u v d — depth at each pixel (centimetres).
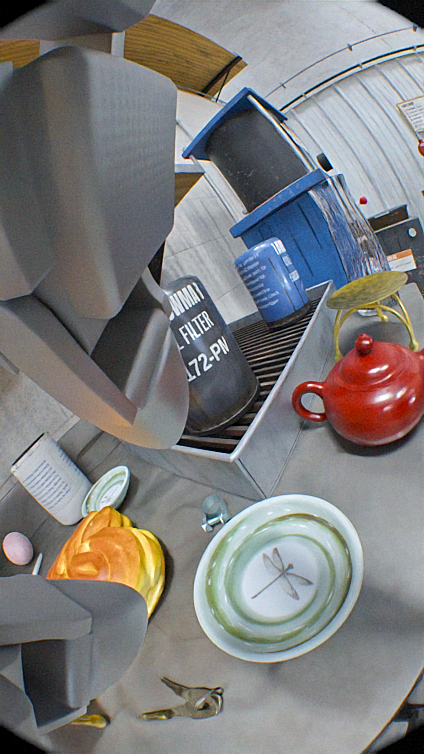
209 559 11.3
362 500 10.8
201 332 18.6
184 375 5.3
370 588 6.2
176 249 67.7
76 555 12.8
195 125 86.3
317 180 37.8
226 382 19.9
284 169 43.6
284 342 30.4
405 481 9.5
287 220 50.6
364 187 143.9
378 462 12.0
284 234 53.7
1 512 27.3
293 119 132.4
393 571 6.0
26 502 31.7
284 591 8.2
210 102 106.8
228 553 11.8
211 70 81.0
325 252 49.7
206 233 77.5
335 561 8.0
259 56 85.1
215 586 10.0
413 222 99.1
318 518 10.4
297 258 55.9
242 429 19.4
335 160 142.9
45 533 28.9
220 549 11.9
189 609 10.3
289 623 6.4
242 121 38.2
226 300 79.2
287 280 31.8
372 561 7.3
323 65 65.2
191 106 88.5
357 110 86.0
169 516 19.9
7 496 29.2
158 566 12.6
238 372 20.6
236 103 32.7
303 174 43.7
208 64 72.5
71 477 27.9
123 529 15.0
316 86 84.3
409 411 10.1
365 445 12.9
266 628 6.7
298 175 43.8
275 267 31.0
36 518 32.3
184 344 18.3
